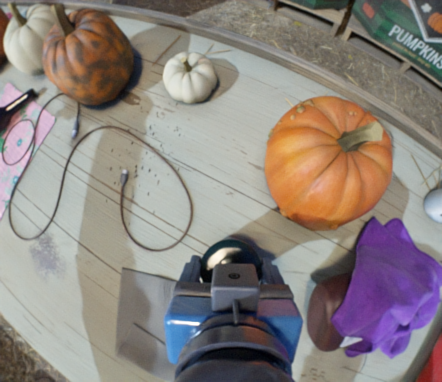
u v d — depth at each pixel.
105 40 0.284
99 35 0.277
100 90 0.326
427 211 0.315
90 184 0.364
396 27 1.004
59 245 0.349
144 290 0.329
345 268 0.320
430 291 0.224
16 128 0.396
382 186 0.202
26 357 1.076
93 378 0.305
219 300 0.140
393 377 0.277
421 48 1.010
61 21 0.246
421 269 0.259
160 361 0.303
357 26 1.211
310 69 0.358
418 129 0.329
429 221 0.322
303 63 0.359
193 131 0.369
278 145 0.231
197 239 0.340
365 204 0.212
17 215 0.363
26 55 0.334
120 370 0.307
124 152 0.370
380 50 1.306
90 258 0.342
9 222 0.357
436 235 0.316
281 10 1.397
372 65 1.303
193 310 0.143
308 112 0.221
